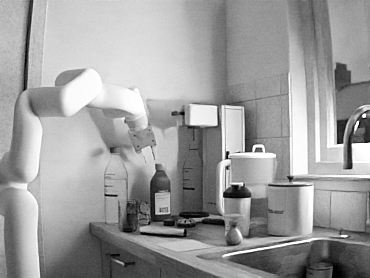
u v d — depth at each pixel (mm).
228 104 1901
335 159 1500
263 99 1695
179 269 1000
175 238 1293
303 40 1612
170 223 1526
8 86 1458
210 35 1886
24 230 1076
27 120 1108
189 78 1825
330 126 1536
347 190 1329
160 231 1330
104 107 1377
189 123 1618
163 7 1776
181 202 1785
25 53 1492
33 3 1488
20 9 1481
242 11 1824
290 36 1582
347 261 1121
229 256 1061
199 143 1837
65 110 1134
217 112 1677
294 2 1605
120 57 1676
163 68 1767
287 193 1285
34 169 1117
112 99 1375
